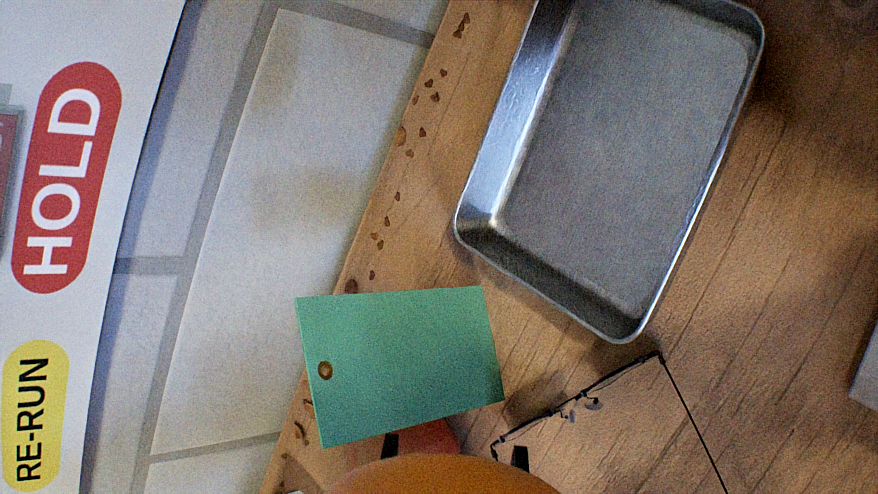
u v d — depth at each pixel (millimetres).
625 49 403
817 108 327
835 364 320
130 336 489
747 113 356
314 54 476
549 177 440
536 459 448
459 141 495
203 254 500
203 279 511
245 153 480
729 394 362
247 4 419
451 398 426
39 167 358
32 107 337
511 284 464
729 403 361
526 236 451
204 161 459
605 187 413
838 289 320
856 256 313
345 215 581
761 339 350
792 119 338
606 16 411
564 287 420
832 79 320
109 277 431
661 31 386
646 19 392
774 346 345
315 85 491
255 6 423
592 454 420
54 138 357
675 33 380
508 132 444
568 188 430
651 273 392
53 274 399
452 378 432
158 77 385
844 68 314
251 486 690
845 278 318
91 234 406
